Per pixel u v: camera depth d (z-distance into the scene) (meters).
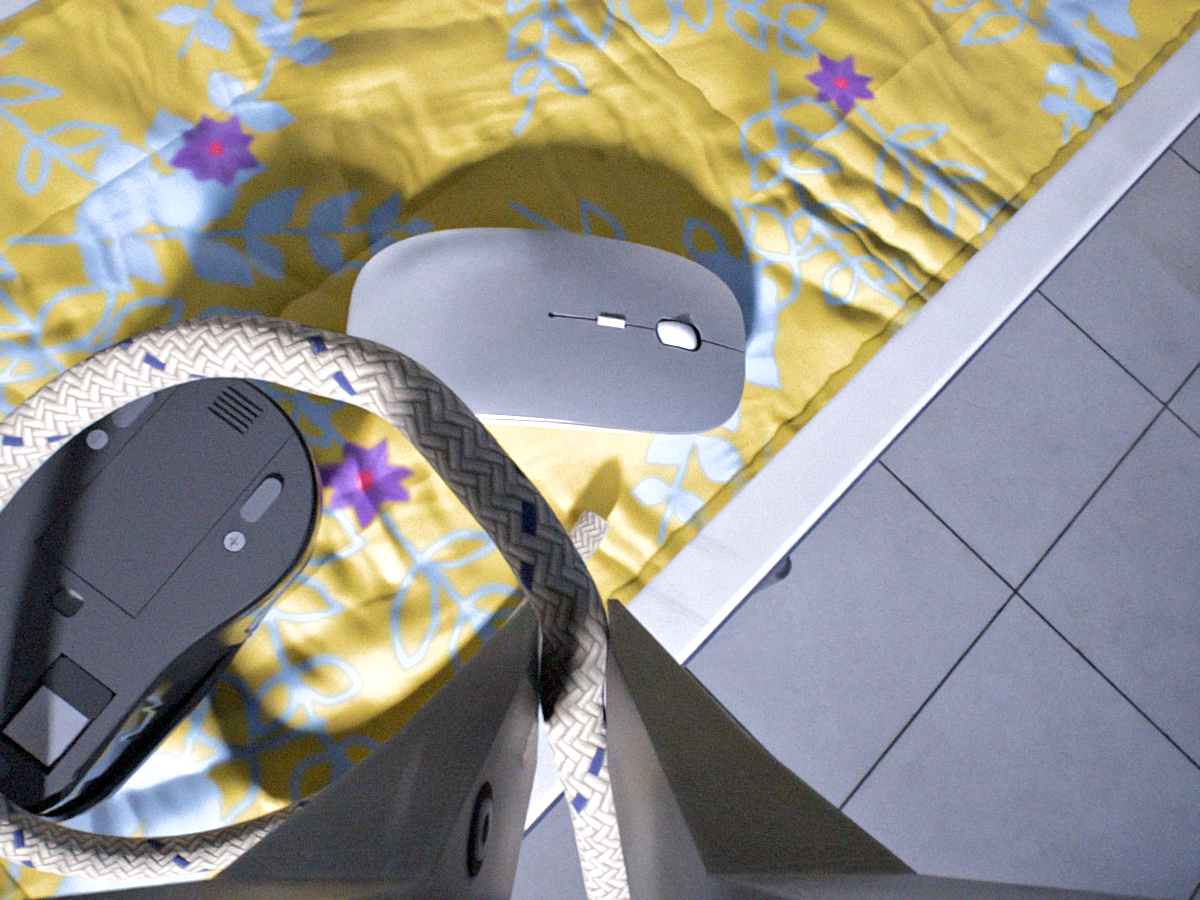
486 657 0.104
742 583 0.252
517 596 0.241
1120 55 0.331
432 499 0.245
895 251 0.291
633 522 0.252
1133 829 1.160
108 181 0.259
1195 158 1.513
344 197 0.269
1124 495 1.303
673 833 0.080
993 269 0.296
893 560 1.222
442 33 0.291
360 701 0.228
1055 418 1.325
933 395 0.282
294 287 0.258
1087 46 0.330
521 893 1.036
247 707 0.223
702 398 0.247
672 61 0.301
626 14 0.304
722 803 0.078
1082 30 0.332
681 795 0.079
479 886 0.086
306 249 0.262
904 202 0.297
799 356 0.275
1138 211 1.462
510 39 0.294
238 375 0.124
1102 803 1.165
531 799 0.228
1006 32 0.326
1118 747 1.190
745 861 0.070
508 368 0.234
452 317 0.237
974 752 1.160
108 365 0.131
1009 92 0.318
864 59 0.313
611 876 0.132
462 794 0.078
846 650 1.176
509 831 0.099
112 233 0.255
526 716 0.104
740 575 0.253
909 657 1.185
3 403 0.237
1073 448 1.314
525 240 0.247
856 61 0.312
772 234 0.286
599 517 0.242
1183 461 1.334
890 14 0.321
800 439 0.268
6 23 0.270
